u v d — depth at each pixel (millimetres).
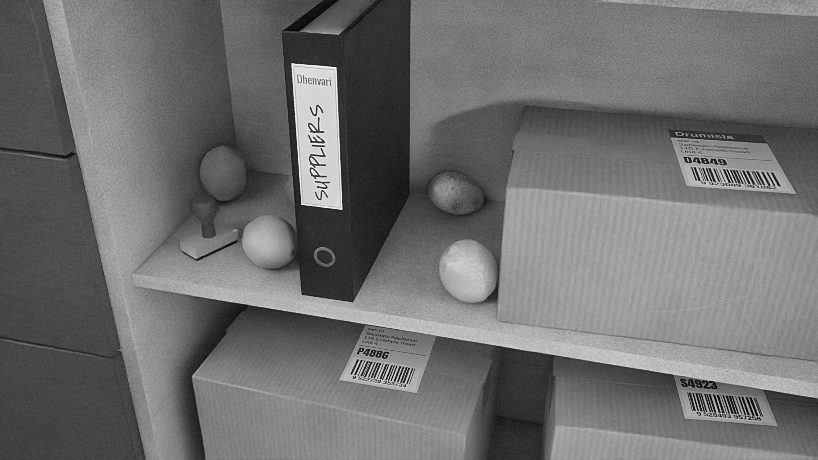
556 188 756
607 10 916
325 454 1003
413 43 994
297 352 1047
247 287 890
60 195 832
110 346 928
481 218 1031
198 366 1111
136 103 878
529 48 961
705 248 748
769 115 928
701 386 934
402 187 1036
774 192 752
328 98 752
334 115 759
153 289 966
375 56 831
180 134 979
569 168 794
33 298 919
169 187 971
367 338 1072
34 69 762
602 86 961
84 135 808
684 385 935
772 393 925
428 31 982
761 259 743
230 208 1049
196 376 1004
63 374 972
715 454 860
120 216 877
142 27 870
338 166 786
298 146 785
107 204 850
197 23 984
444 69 1001
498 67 982
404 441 953
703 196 744
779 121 929
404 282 901
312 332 1083
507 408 1247
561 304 812
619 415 892
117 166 859
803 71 895
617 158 814
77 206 834
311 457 1013
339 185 796
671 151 830
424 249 964
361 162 828
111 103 834
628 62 939
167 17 916
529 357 1188
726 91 927
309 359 1034
